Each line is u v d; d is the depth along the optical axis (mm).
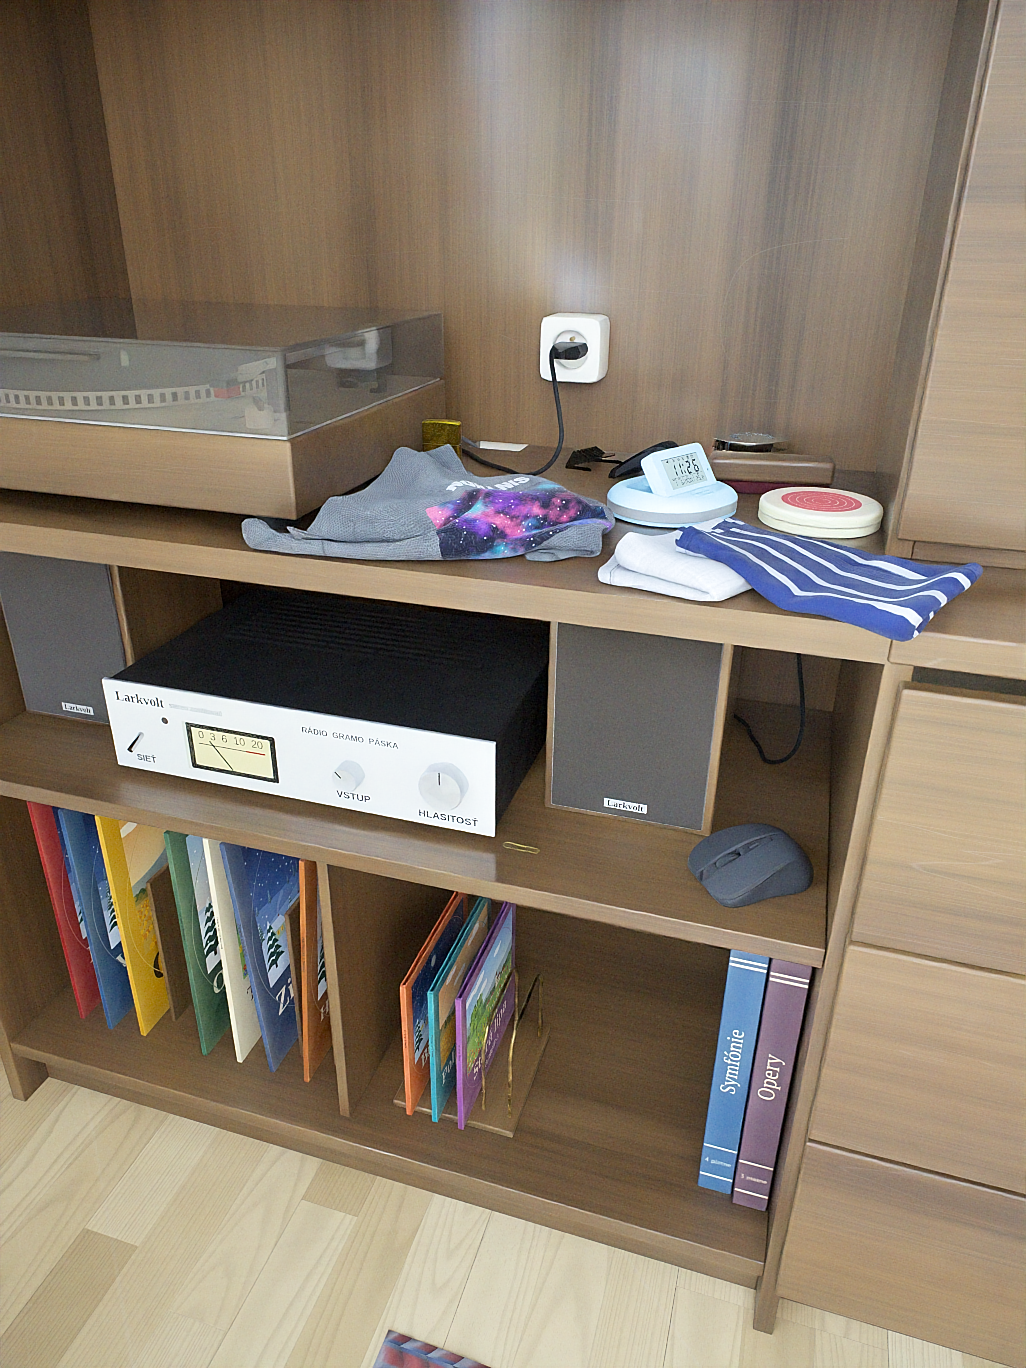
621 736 860
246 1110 1058
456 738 829
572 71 923
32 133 989
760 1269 914
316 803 925
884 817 657
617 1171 996
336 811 913
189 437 749
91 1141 1133
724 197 929
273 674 941
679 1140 1030
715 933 772
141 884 1102
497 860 847
